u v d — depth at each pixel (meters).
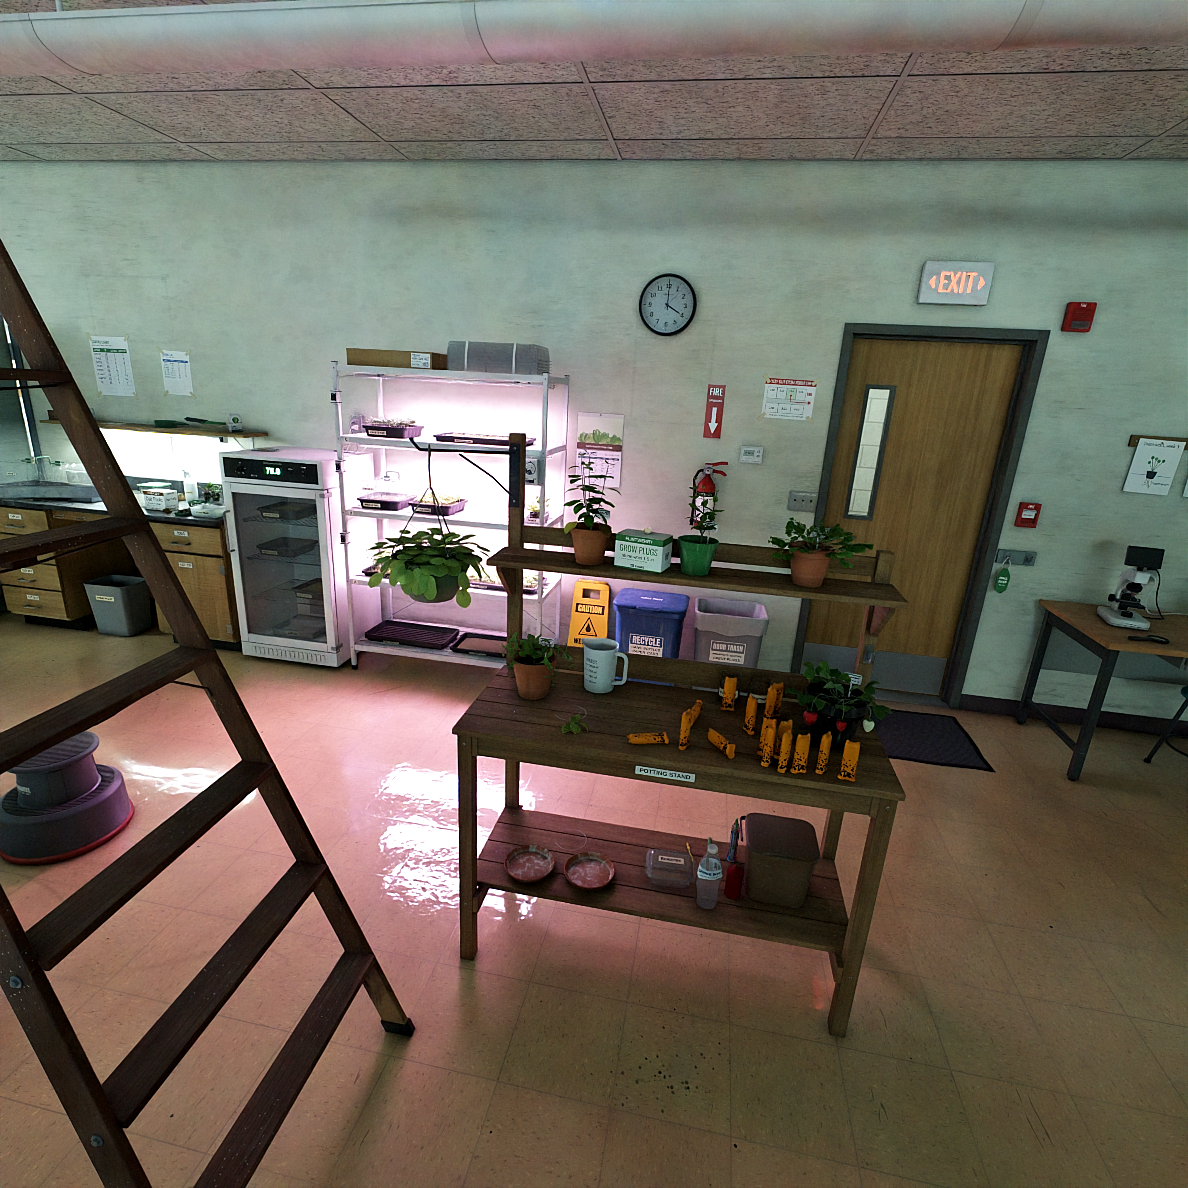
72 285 4.227
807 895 2.020
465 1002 1.897
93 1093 1.020
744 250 3.454
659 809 2.829
